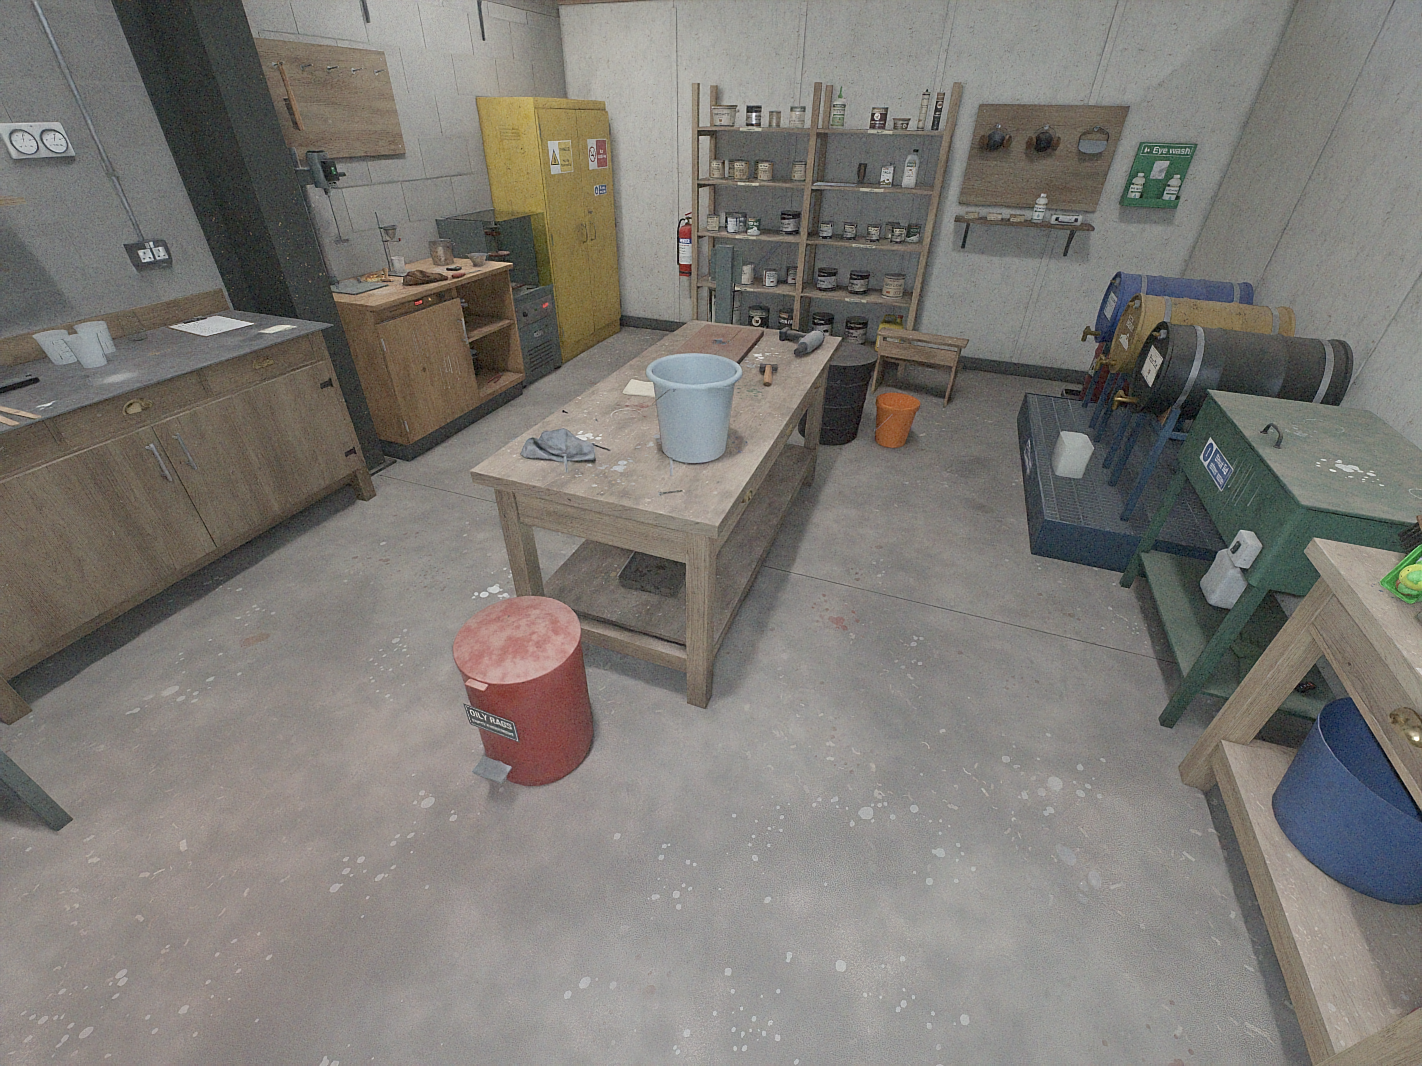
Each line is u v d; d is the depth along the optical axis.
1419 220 2.087
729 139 4.733
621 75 4.766
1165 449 3.374
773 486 2.910
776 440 2.053
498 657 1.615
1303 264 2.742
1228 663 2.027
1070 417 3.730
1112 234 4.185
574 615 1.778
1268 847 1.473
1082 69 3.800
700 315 5.582
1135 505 2.685
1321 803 1.384
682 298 5.558
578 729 1.821
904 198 4.521
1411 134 2.213
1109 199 4.091
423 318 3.355
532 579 2.089
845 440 3.785
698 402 1.737
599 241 5.058
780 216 4.685
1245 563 1.705
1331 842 1.379
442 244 3.776
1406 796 1.492
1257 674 1.633
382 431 3.494
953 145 4.246
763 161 4.487
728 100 4.595
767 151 4.683
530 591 2.098
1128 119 3.845
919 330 4.971
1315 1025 1.208
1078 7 3.660
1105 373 4.021
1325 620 1.433
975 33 3.893
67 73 2.233
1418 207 2.104
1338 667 1.360
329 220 3.343
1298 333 2.668
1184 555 2.610
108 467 2.091
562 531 1.899
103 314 2.504
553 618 1.743
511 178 4.319
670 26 4.475
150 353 2.396
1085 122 3.909
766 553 2.601
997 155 4.165
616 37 4.639
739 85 4.518
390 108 3.518
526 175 4.267
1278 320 2.641
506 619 1.733
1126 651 2.341
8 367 2.175
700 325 3.127
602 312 5.348
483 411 4.076
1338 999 1.211
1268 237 3.109
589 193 4.775
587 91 4.917
